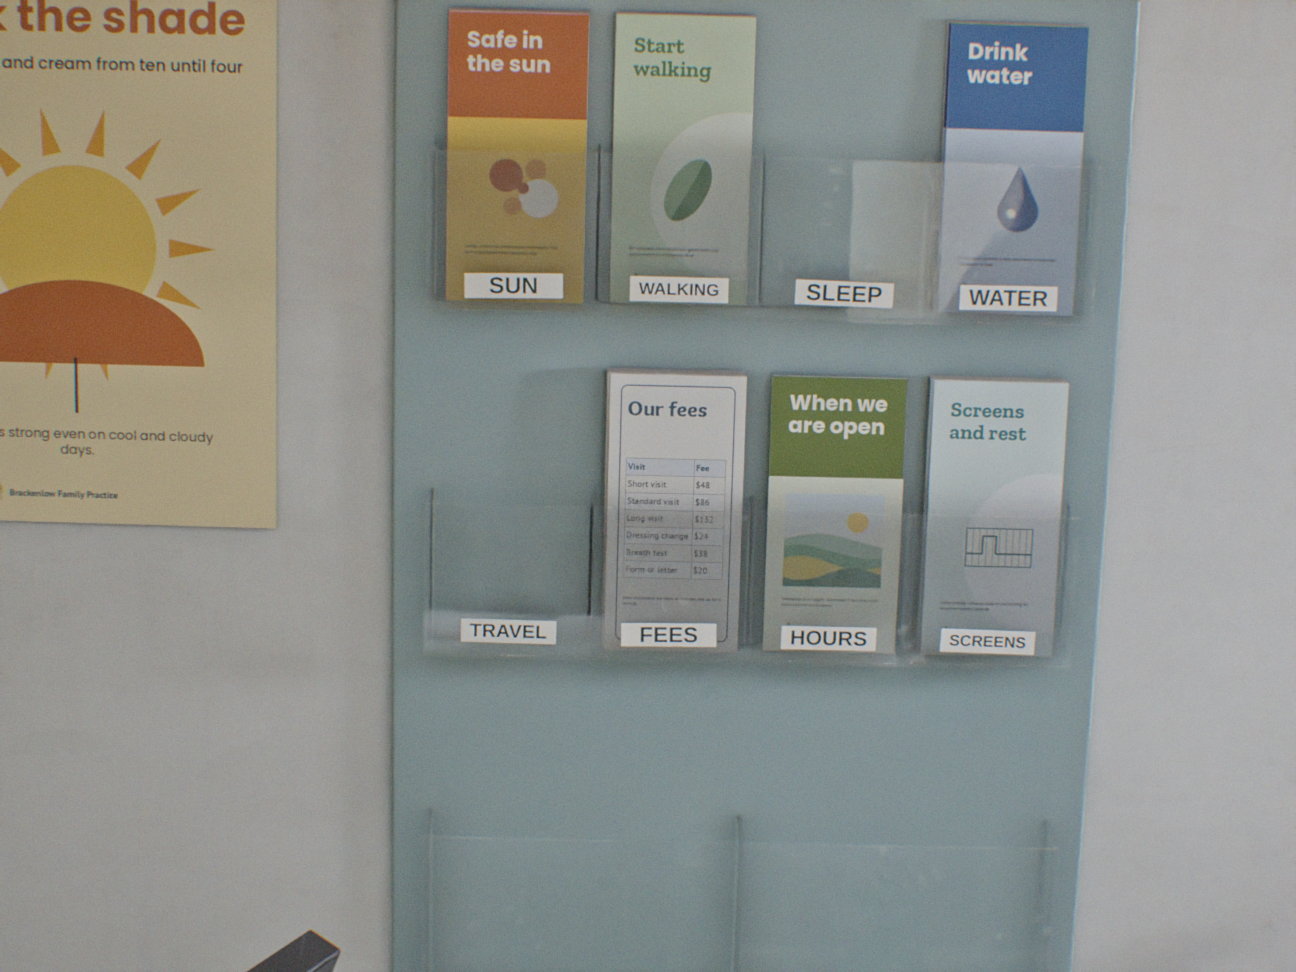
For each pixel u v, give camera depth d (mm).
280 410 2248
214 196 2200
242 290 2220
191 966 2374
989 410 2229
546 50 2152
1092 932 2374
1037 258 2200
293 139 2191
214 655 2302
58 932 2365
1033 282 2205
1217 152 2201
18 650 2299
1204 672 2314
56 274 2216
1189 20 2174
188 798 2334
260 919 2363
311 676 2307
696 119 2173
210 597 2288
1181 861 2358
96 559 2279
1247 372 2248
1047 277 2204
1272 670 2315
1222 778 2339
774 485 2243
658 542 2247
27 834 2341
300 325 2230
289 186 2201
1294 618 2303
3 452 2253
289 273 2219
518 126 2167
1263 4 2171
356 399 2247
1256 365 2247
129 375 2238
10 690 2308
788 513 2249
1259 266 2226
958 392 2226
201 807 2336
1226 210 2213
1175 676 2315
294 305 2226
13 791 2331
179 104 2181
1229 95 2190
